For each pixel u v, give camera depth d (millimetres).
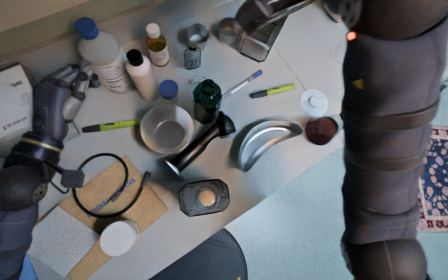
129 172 527
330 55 688
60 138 382
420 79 160
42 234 466
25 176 340
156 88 542
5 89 430
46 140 362
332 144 615
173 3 576
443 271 1480
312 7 726
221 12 677
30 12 387
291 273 1361
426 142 196
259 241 1383
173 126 569
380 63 164
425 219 1545
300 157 594
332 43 700
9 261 339
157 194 527
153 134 552
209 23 662
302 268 1376
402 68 160
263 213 1428
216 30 659
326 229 1452
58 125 373
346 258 304
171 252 501
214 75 622
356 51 175
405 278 254
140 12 545
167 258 497
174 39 634
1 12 364
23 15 385
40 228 468
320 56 682
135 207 510
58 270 453
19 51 478
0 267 330
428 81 162
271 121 578
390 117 181
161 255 497
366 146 208
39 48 486
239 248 1117
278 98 629
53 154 372
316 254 1406
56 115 368
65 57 541
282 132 603
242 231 1385
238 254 1107
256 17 185
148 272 485
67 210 492
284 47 674
